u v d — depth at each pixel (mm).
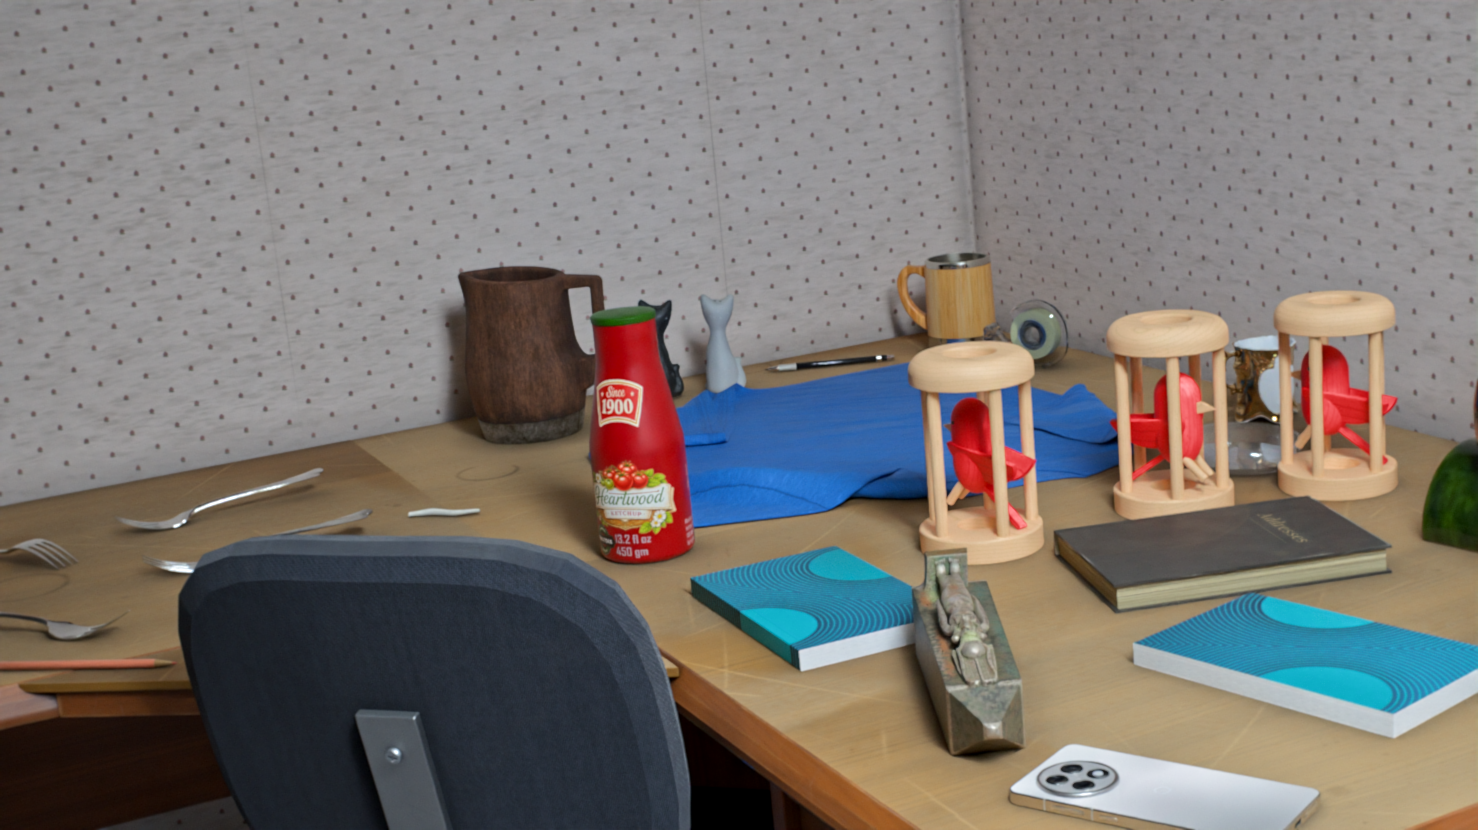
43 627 1597
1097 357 2242
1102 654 1330
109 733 2061
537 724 1256
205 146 2055
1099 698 1254
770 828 1744
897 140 2422
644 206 2289
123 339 2053
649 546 1617
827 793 1180
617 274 2290
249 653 1299
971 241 2495
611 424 1600
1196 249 2088
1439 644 1247
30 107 1970
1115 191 2200
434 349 2208
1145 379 2113
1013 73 2342
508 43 2181
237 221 2084
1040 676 1301
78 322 2030
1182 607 1406
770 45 2323
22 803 2033
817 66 2356
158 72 2020
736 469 1788
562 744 1261
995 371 1509
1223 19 1976
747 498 1770
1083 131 2234
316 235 2125
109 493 2029
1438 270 1771
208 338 2093
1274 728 1182
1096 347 2293
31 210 1989
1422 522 1495
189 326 2082
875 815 1132
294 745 1325
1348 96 1834
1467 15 1680
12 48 1952
